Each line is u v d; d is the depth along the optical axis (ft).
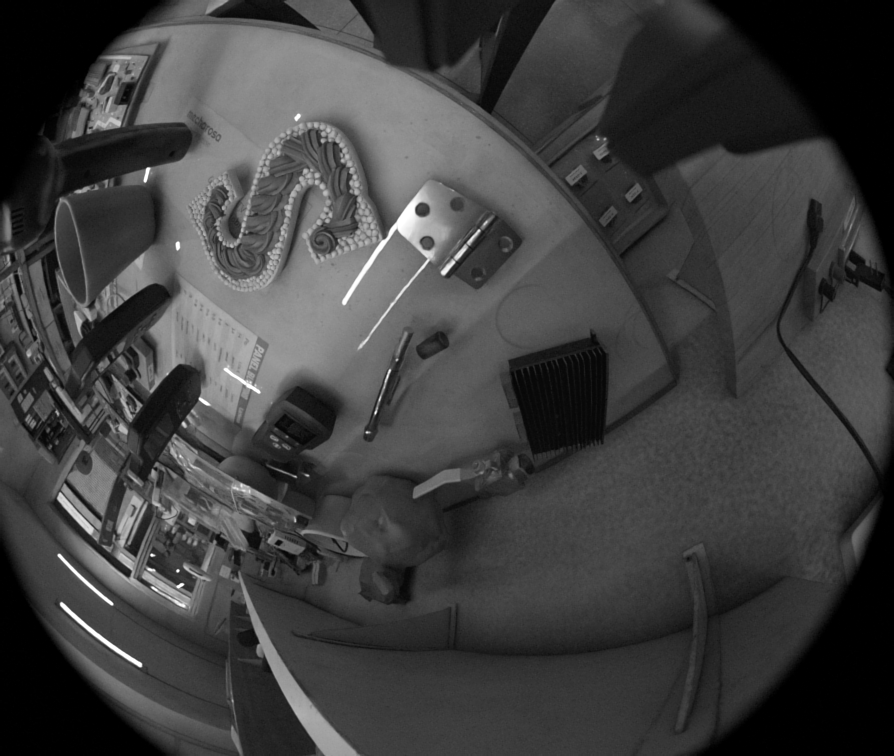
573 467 0.955
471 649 0.717
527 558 0.864
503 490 0.881
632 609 0.431
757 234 0.199
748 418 0.417
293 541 1.764
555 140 0.939
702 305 0.706
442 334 0.662
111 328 0.356
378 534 0.942
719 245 0.252
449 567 1.144
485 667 0.452
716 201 0.205
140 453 0.504
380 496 1.019
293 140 0.333
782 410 0.303
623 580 0.523
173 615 4.964
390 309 0.672
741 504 0.333
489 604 0.836
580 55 1.074
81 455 6.835
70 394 0.242
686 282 0.796
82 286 0.272
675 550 0.446
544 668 0.367
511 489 0.875
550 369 0.611
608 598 0.519
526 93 1.598
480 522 1.187
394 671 0.384
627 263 1.208
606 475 0.810
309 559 2.313
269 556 4.462
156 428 0.592
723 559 0.296
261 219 0.442
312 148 0.348
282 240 0.485
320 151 0.357
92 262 0.224
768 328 0.309
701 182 0.197
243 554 7.265
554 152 0.987
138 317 0.451
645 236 1.142
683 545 0.434
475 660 0.549
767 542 0.196
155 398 0.603
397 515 0.985
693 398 0.636
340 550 1.431
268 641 0.367
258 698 0.694
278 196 0.414
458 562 1.123
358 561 1.871
